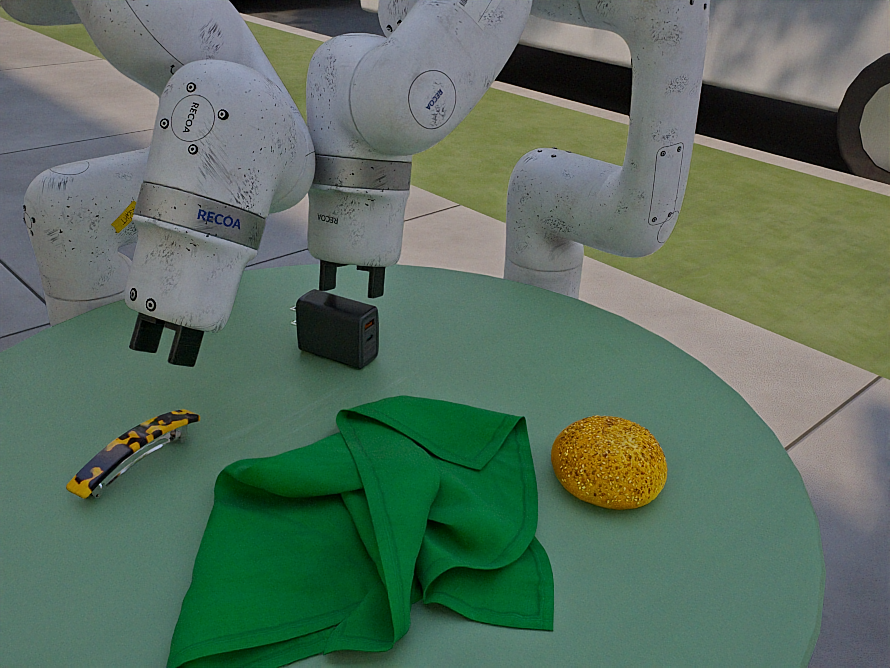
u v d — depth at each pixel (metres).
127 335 0.692
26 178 3.133
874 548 1.563
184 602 0.436
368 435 0.556
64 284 0.747
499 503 0.522
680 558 0.490
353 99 0.567
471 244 2.744
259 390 0.628
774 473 0.564
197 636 0.411
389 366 0.665
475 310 0.754
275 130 0.521
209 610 0.425
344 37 0.598
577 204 0.785
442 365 0.669
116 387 0.624
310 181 0.588
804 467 1.771
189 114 0.500
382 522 0.456
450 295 0.778
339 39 0.598
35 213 0.719
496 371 0.664
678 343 2.218
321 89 0.597
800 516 0.527
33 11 0.624
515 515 0.512
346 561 0.471
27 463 0.544
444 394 0.633
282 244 2.687
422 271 0.821
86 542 0.484
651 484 0.516
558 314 0.753
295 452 0.515
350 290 0.779
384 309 0.749
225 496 0.515
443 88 0.563
